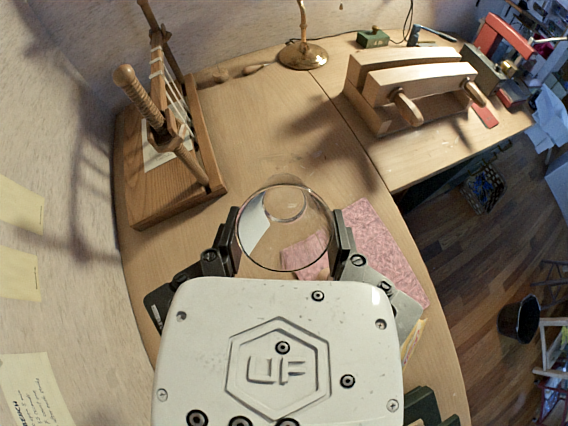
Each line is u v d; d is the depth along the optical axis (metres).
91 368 0.238
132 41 0.439
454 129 0.534
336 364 0.072
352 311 0.089
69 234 0.323
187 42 0.536
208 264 0.125
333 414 0.057
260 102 0.581
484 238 1.293
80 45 0.345
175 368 0.068
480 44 0.548
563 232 1.203
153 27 0.377
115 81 0.184
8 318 0.124
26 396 0.086
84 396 0.187
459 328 1.131
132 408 0.266
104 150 0.530
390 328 0.083
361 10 0.599
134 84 0.205
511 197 1.365
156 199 0.463
